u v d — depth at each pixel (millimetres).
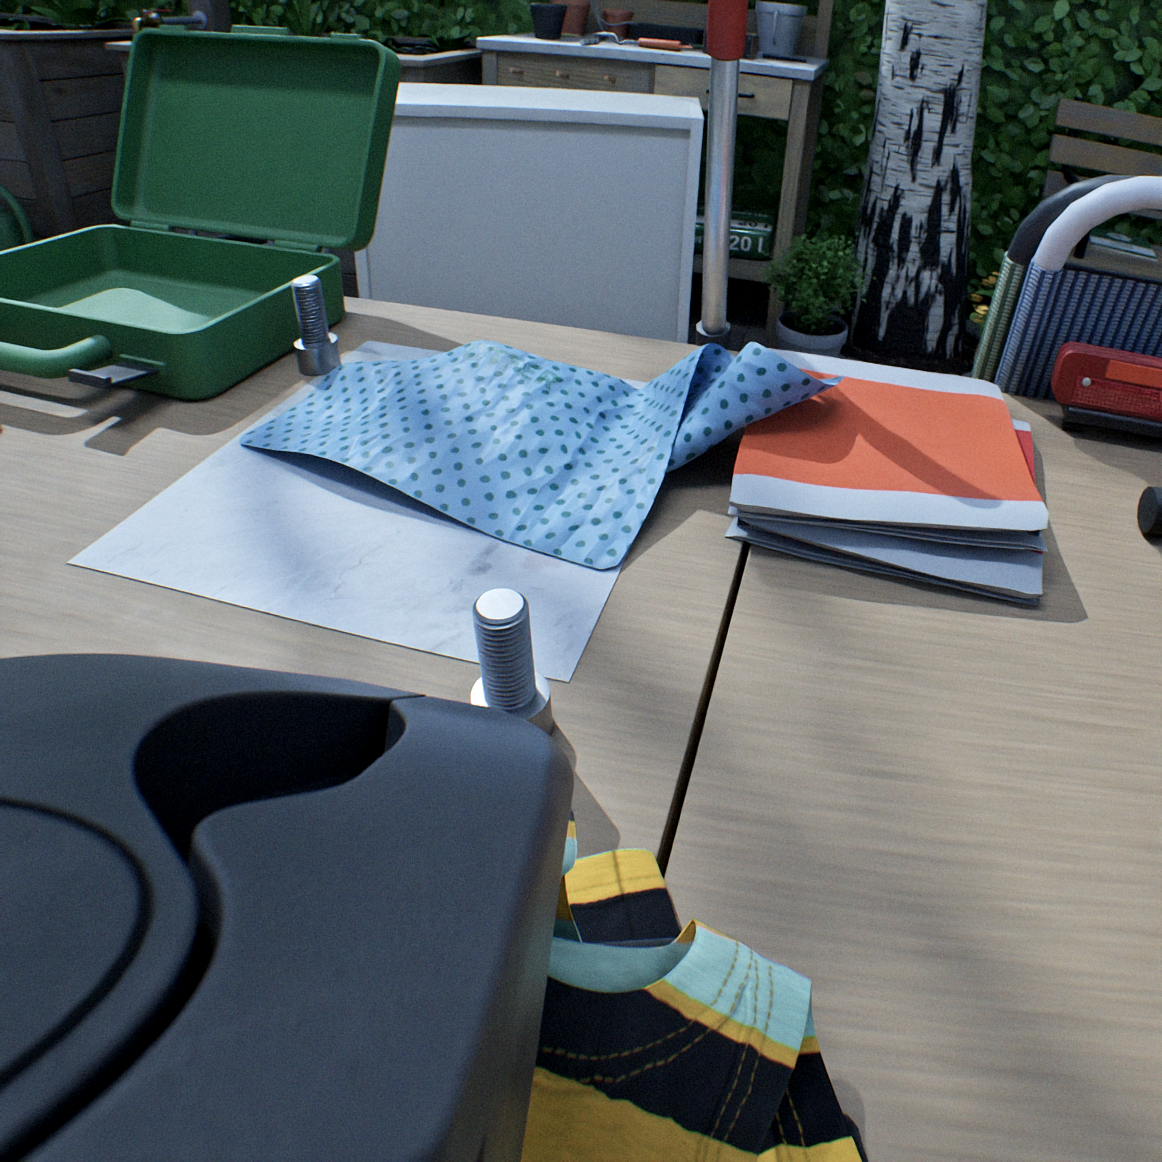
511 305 1840
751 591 402
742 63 2133
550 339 630
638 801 288
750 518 425
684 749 312
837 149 2864
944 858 281
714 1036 180
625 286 1864
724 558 422
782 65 2133
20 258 554
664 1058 167
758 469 437
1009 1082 213
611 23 2474
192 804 71
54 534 357
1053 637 396
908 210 2316
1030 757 328
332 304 596
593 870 258
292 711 86
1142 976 245
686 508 456
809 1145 188
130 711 63
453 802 63
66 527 362
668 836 292
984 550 433
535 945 60
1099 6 2576
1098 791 314
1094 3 2574
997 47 2627
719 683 346
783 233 2362
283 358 550
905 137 2243
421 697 115
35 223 2372
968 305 3130
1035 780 317
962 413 531
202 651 312
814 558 427
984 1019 230
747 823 286
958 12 2069
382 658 328
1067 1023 230
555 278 1828
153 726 62
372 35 2546
